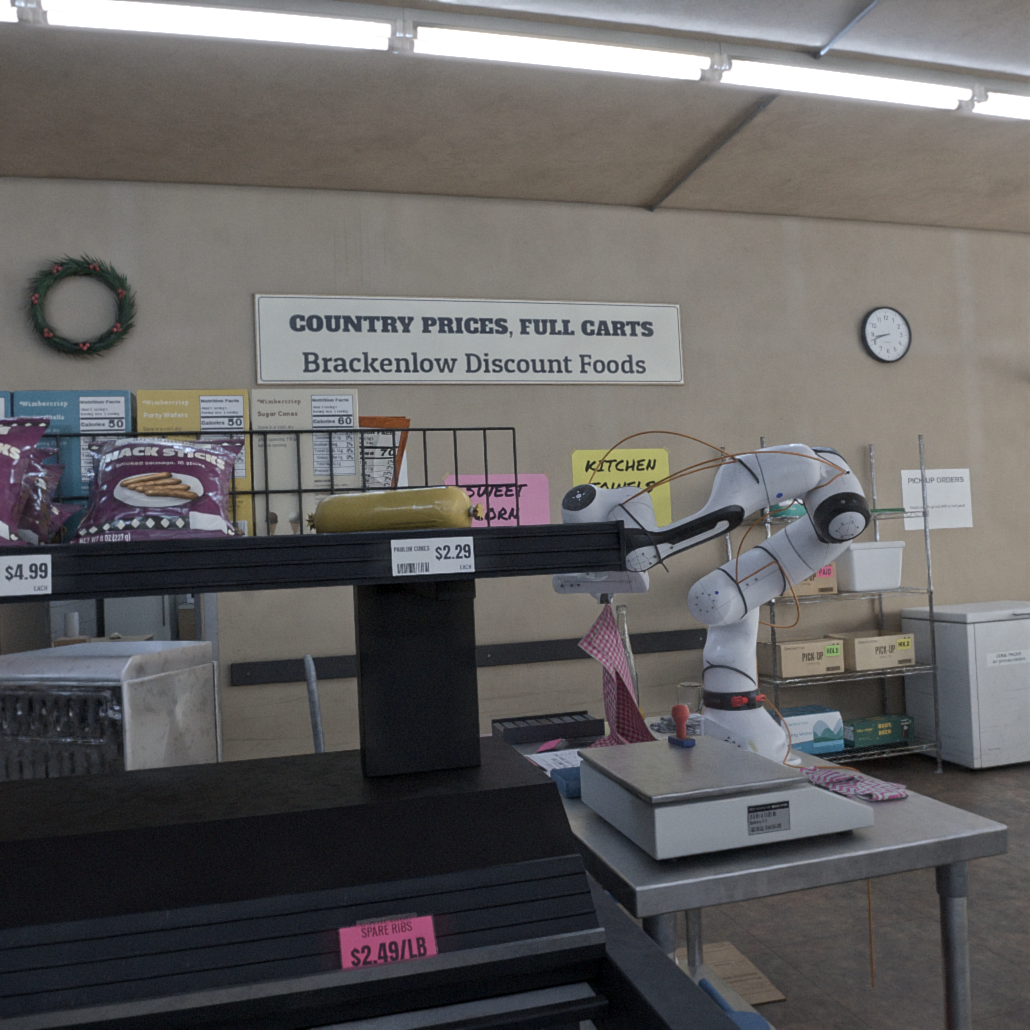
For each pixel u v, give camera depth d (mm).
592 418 4918
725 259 5173
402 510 928
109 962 840
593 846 1376
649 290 5041
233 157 4169
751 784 1307
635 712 2003
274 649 4436
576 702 4821
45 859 912
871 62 3553
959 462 5526
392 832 993
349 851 966
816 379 5290
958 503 5506
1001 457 5611
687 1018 789
